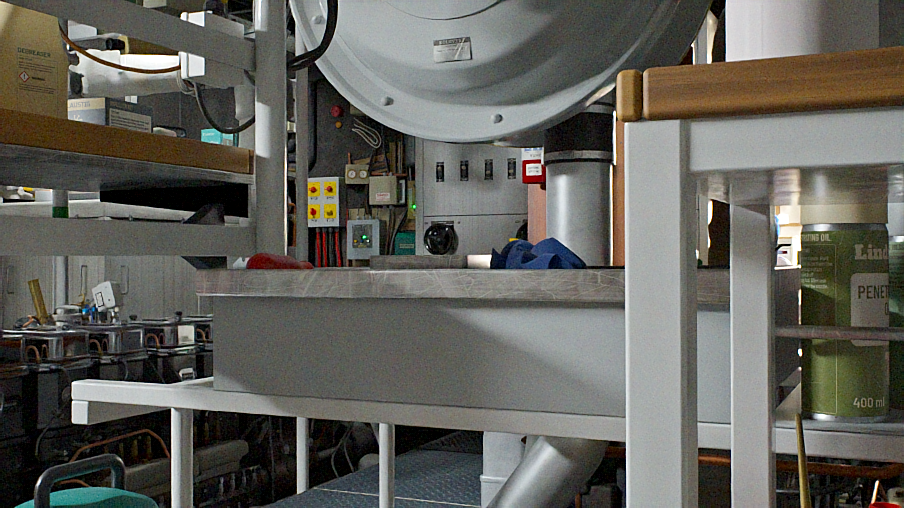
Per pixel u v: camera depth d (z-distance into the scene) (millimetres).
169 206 1394
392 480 1629
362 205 5997
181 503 1168
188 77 1268
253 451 3637
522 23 1453
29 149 1006
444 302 856
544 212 3126
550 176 1662
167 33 1185
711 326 759
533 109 1539
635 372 445
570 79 1518
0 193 4876
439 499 3052
